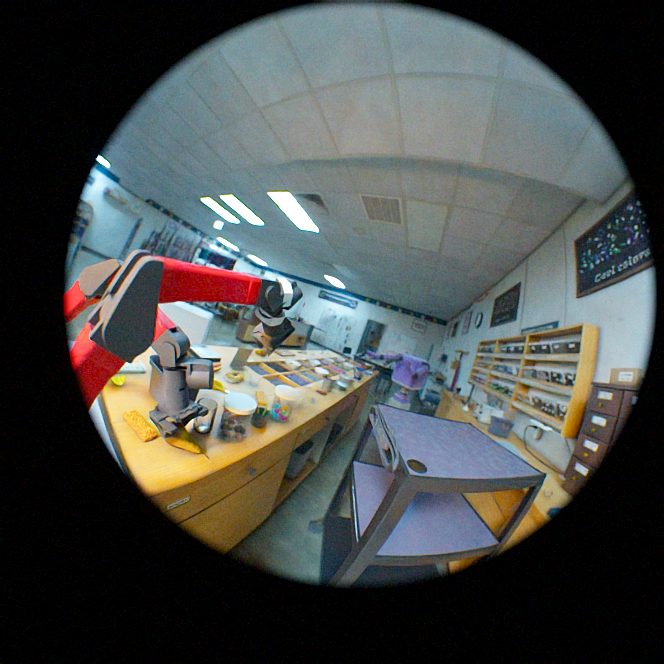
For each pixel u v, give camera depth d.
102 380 0.107
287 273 10.725
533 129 0.695
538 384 1.085
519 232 1.767
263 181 2.593
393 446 0.524
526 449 0.911
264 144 1.581
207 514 0.295
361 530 0.416
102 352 0.107
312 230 3.884
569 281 1.161
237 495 0.425
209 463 0.319
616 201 0.635
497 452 0.588
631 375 0.362
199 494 0.284
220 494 0.355
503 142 0.880
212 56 0.641
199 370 0.341
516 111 0.659
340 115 1.124
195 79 0.813
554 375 0.985
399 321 8.253
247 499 0.478
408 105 0.915
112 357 0.118
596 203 0.845
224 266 2.688
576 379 0.728
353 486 0.642
